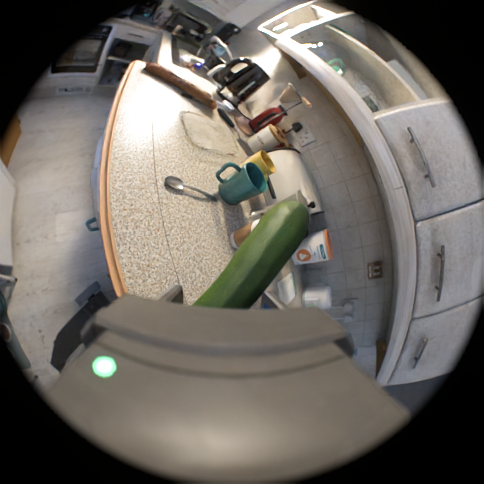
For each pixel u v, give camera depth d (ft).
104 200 0.559
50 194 1.416
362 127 0.732
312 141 1.794
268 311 0.180
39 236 1.185
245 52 1.847
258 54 1.699
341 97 0.733
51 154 1.275
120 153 0.616
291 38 0.669
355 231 1.689
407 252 0.675
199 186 1.032
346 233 1.787
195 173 1.027
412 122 0.362
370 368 1.593
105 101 2.244
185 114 1.057
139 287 0.605
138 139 0.708
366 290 1.623
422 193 0.503
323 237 1.606
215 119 1.390
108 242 0.554
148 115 0.768
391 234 1.251
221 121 1.470
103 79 1.609
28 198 0.910
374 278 1.519
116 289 0.536
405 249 0.688
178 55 1.126
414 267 0.624
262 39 1.410
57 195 1.571
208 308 0.175
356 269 1.733
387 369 0.645
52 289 1.259
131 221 0.643
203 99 1.167
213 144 1.256
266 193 1.696
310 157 1.912
